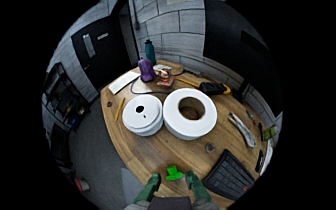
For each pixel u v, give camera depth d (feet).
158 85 1.026
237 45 0.248
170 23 0.885
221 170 0.269
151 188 0.183
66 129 2.122
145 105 0.627
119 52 4.078
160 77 0.926
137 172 0.413
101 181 1.105
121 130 0.680
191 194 0.220
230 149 0.405
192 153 0.493
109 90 1.202
